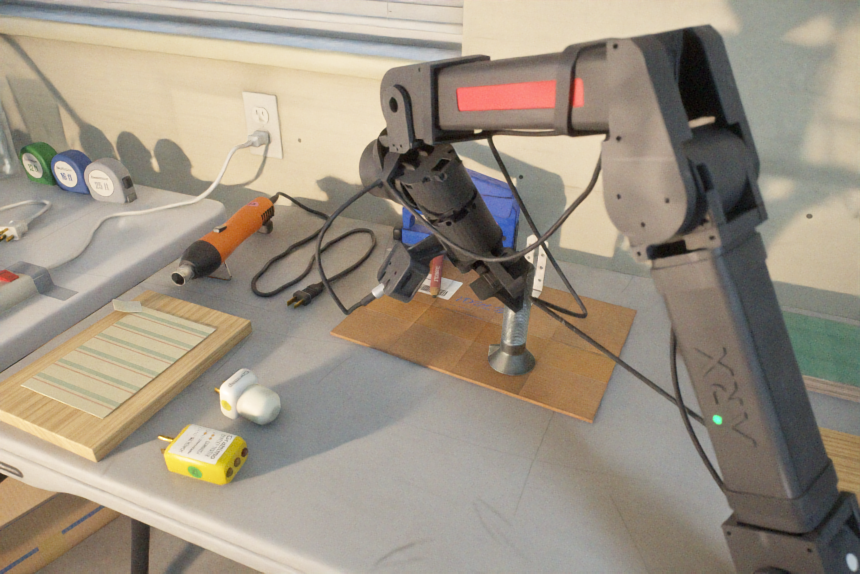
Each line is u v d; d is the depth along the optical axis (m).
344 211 1.142
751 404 0.371
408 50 0.999
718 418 0.392
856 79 0.752
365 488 0.581
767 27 0.760
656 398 0.695
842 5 0.722
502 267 0.588
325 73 1.017
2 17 1.192
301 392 0.692
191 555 1.338
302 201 1.168
